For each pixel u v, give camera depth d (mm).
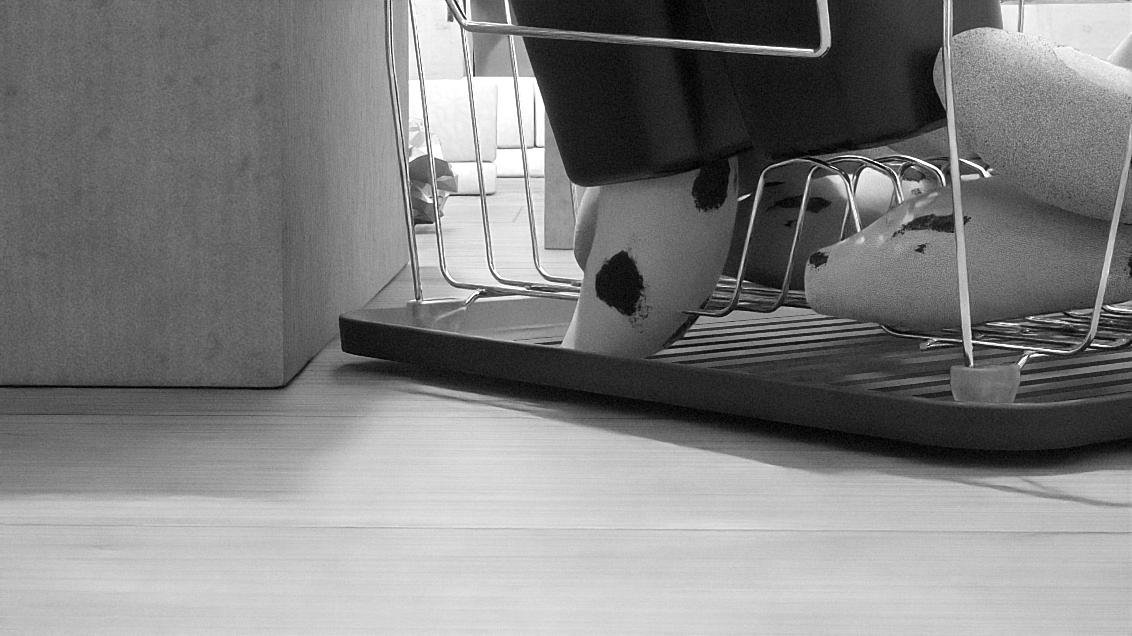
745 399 730
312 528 587
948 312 740
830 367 835
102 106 818
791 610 502
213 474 662
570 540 574
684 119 795
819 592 519
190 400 803
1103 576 536
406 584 525
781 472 668
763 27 739
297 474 662
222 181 820
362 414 773
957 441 673
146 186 821
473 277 1251
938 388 782
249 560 550
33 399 804
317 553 558
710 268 830
